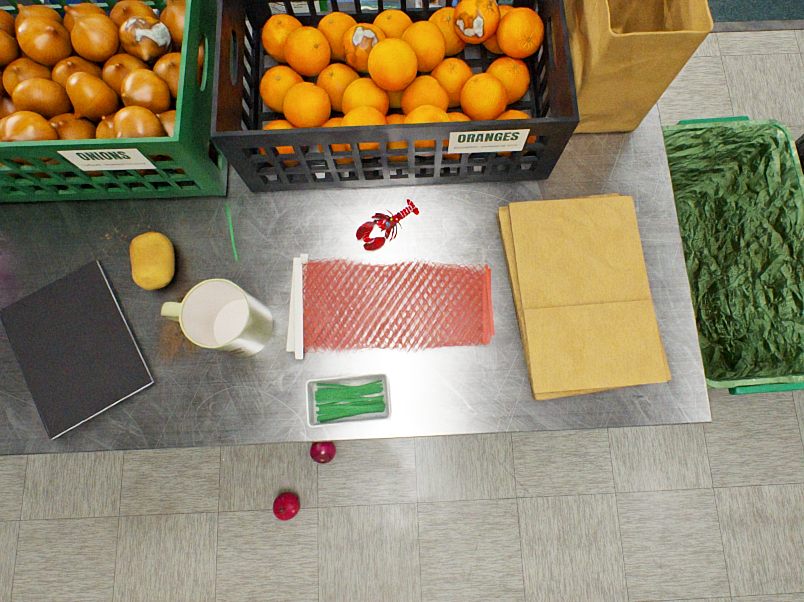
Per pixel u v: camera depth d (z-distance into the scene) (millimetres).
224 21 763
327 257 865
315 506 1606
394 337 819
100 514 1602
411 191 892
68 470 1633
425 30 833
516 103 917
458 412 805
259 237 873
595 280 816
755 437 1649
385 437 798
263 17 934
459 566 1565
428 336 823
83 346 821
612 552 1573
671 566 1563
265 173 820
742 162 1187
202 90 797
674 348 827
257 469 1632
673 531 1586
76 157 739
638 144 911
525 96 934
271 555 1574
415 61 797
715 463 1631
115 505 1608
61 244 872
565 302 808
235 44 821
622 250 827
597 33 724
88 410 798
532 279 816
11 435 799
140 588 1554
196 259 865
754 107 1924
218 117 721
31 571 1565
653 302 845
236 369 822
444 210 883
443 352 827
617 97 813
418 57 844
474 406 808
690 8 724
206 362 825
